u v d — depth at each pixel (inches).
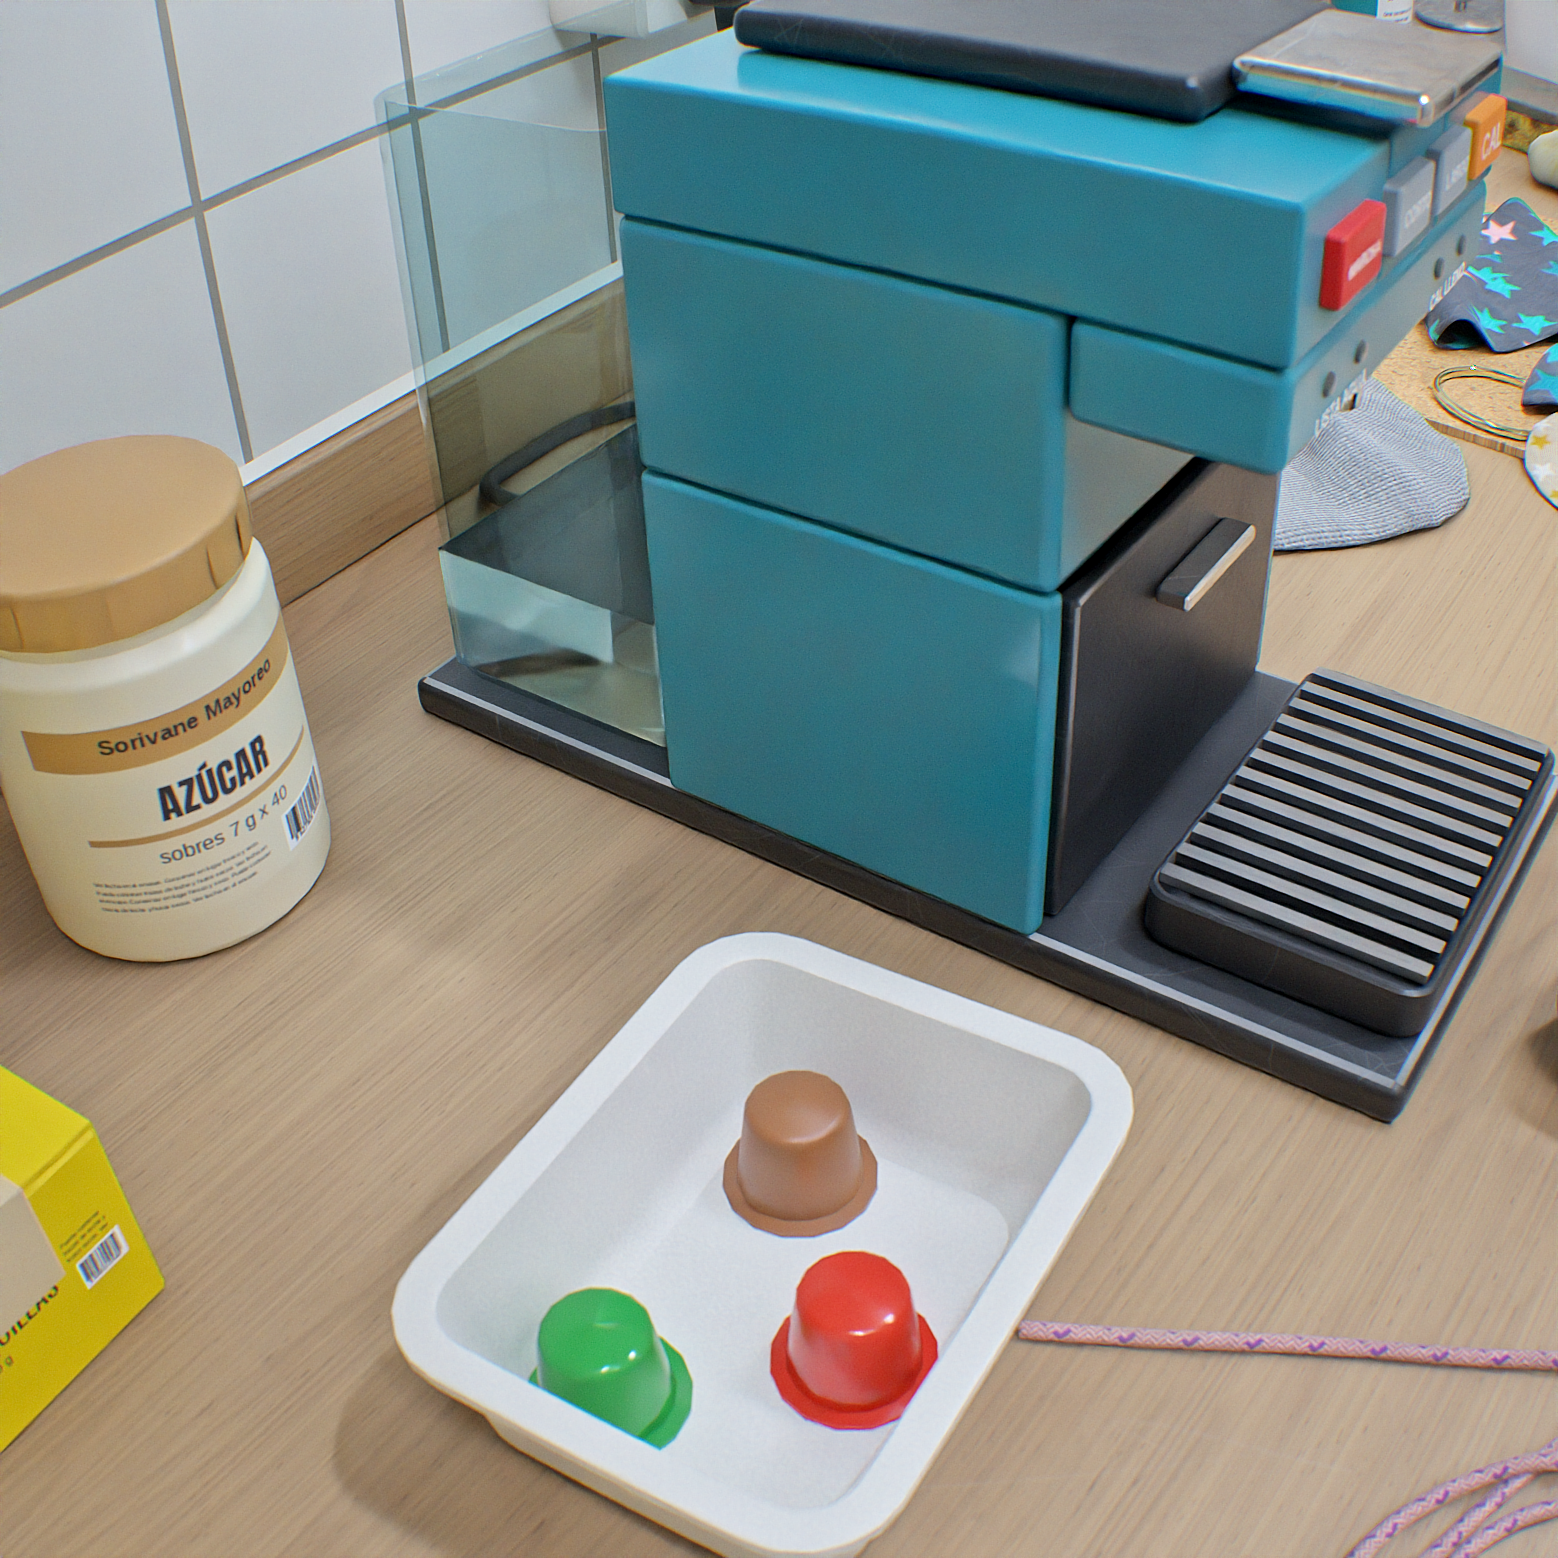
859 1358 14.01
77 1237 14.63
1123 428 14.45
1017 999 18.44
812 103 14.67
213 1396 14.92
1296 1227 15.83
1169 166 13.12
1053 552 15.64
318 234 23.75
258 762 18.78
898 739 17.98
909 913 19.28
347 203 23.97
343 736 22.72
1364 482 25.39
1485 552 24.89
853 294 15.37
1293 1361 14.66
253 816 18.96
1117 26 14.94
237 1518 13.92
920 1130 16.60
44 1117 14.52
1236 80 13.97
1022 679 16.56
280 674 18.96
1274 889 17.56
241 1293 15.85
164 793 18.09
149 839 18.33
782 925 19.53
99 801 17.95
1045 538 15.56
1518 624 23.39
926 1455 12.35
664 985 16.37
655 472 18.18
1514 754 19.02
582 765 21.45
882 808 18.66
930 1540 13.58
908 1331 14.21
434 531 26.73
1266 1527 13.38
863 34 15.22
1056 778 17.45
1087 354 14.27
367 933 19.75
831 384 16.07
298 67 22.37
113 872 18.54
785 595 17.87
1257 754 19.28
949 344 15.05
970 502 15.83
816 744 18.75
